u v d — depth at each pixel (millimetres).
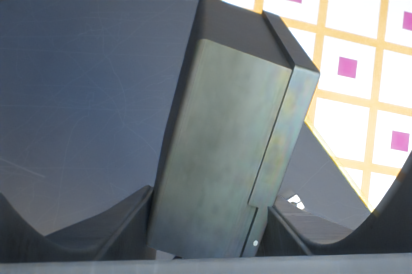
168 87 456
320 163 485
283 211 119
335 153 487
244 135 121
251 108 119
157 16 459
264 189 125
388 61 507
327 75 491
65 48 438
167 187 126
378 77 503
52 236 94
